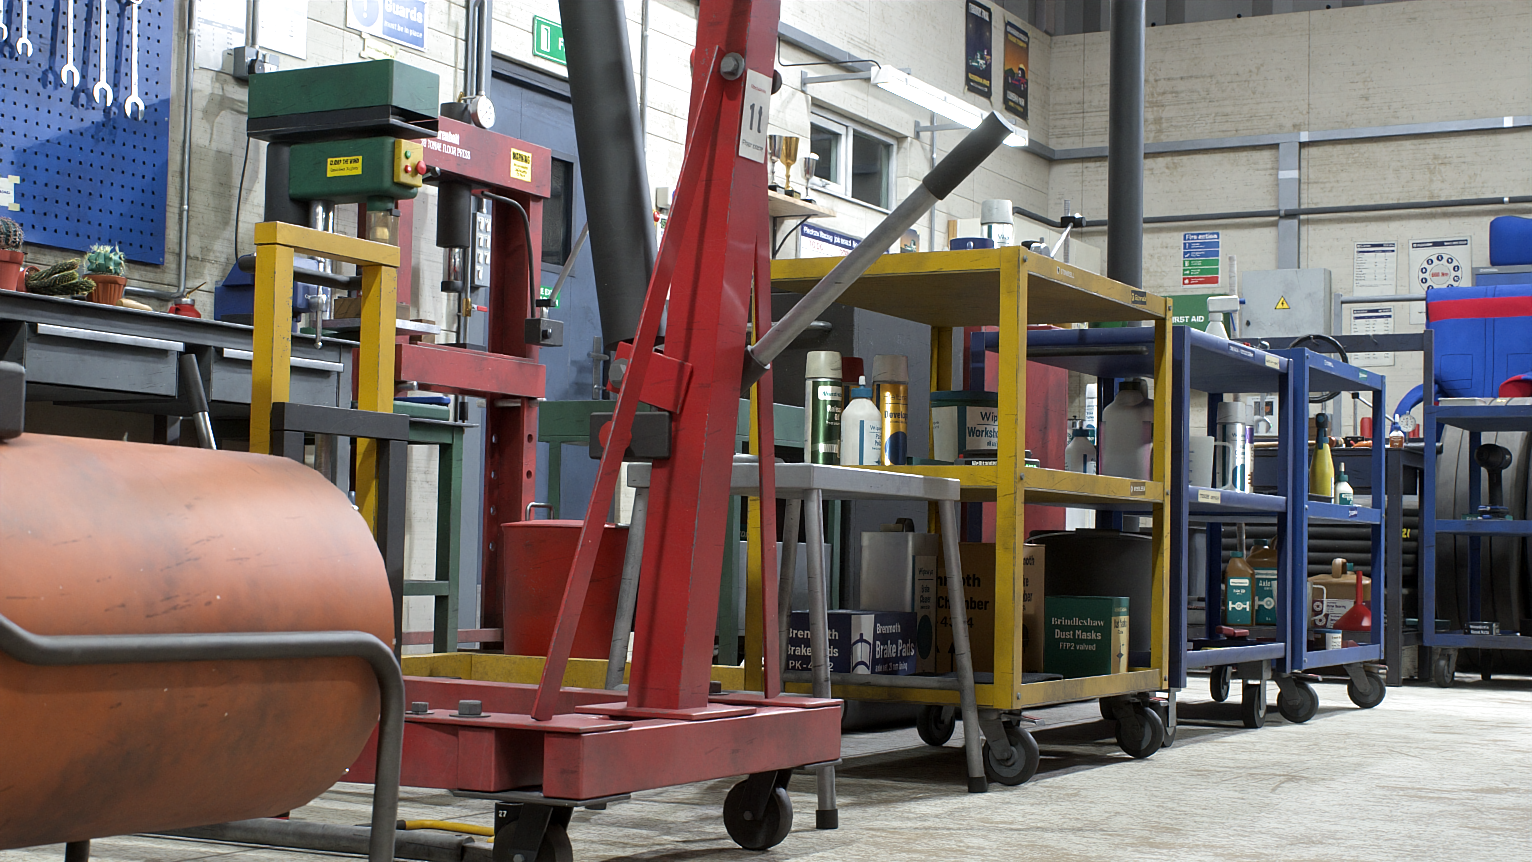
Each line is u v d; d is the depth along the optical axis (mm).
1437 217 10962
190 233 6176
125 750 1569
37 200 5655
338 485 5689
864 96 9969
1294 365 5212
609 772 2317
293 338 5540
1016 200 11557
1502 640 6815
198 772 1654
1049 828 3072
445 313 7209
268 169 6251
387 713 1778
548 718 2353
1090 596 4279
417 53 7088
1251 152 11438
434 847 2576
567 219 7992
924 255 3697
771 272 3836
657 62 8392
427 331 6113
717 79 2529
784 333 2598
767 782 2760
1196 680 7044
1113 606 4162
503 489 7105
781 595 3668
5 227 4767
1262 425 11213
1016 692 3585
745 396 5289
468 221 6794
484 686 3039
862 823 3084
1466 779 3919
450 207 6763
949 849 2828
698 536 2533
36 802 1530
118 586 1547
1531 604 7723
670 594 2539
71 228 5756
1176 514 4411
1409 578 8109
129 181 5939
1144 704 5337
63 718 1504
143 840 2750
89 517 1555
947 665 4223
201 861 2580
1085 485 3880
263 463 1813
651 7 8356
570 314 7964
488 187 6847
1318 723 5235
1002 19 11405
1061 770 3925
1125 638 4258
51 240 5696
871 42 10036
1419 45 11055
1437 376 8819
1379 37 11153
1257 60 11450
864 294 3992
